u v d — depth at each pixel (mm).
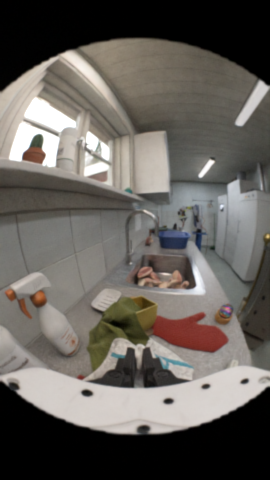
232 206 2061
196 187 3371
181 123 859
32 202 217
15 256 177
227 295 1308
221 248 2655
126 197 663
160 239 1058
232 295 1271
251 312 528
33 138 135
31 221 225
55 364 111
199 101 450
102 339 220
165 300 404
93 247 515
